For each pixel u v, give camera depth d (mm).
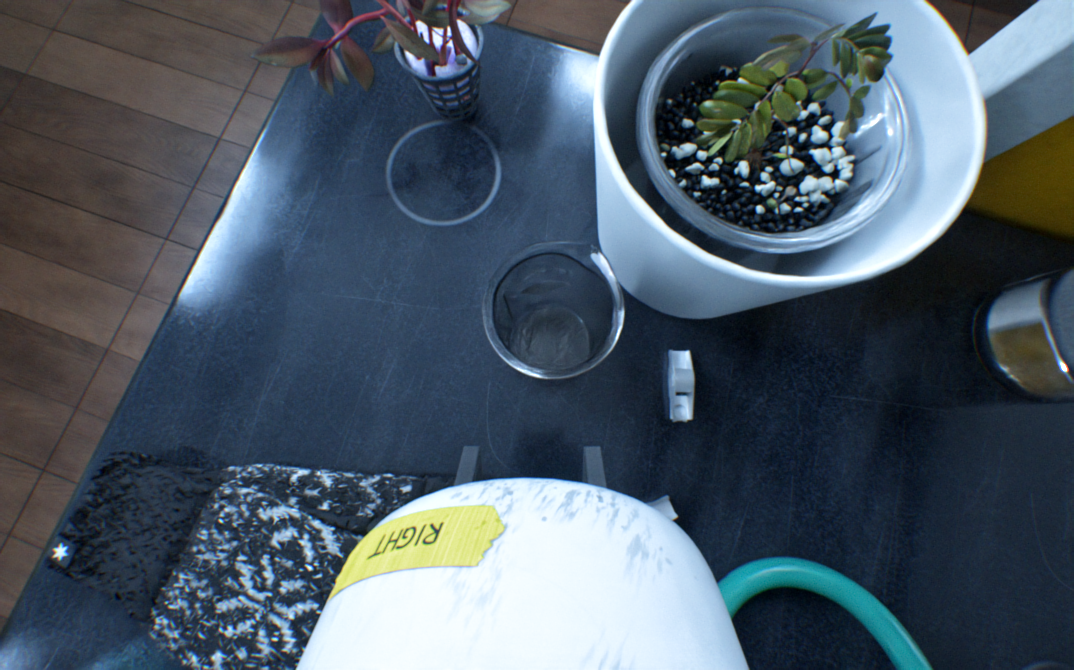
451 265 291
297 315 286
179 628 229
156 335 285
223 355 281
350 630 66
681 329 281
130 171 1199
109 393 1091
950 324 280
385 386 277
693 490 264
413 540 76
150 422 274
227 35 1273
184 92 1241
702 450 268
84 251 1159
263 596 231
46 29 1284
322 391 277
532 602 63
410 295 287
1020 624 249
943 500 261
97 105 1237
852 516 260
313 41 235
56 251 1160
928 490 262
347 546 235
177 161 1203
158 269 1147
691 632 66
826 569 242
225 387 278
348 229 296
